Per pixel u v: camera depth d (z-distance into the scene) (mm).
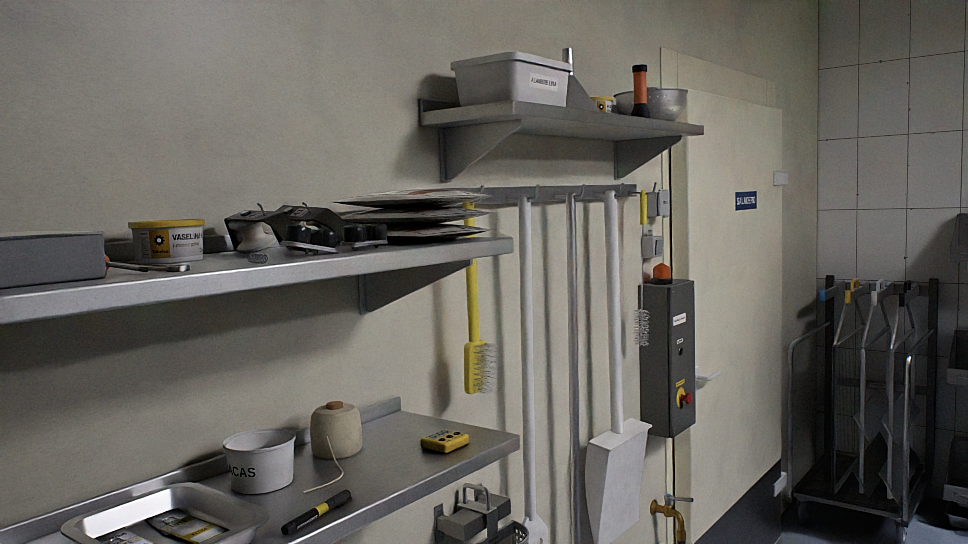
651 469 2667
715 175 2840
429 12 1678
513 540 1828
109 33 1124
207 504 1104
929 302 3939
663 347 2500
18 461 1045
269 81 1350
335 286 1488
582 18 2197
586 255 2259
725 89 3099
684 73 2769
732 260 3013
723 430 2994
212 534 1035
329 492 1183
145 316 1182
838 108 4179
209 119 1259
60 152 1075
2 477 1030
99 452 1133
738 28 3212
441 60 1715
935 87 3885
